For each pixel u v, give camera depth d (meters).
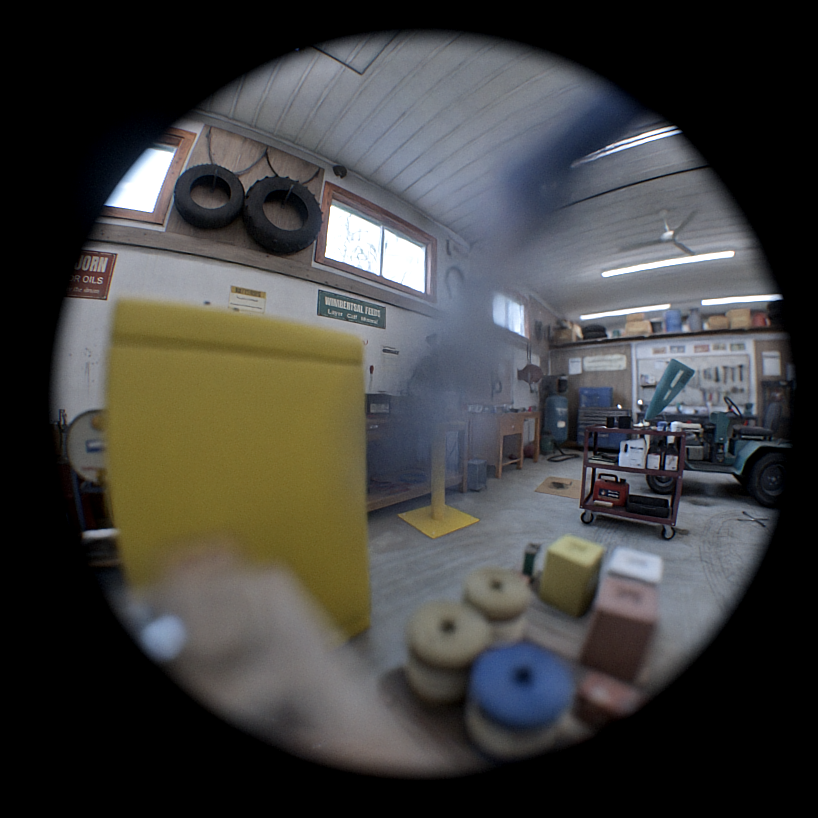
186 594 0.187
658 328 4.460
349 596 0.943
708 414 3.418
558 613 0.932
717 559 1.146
